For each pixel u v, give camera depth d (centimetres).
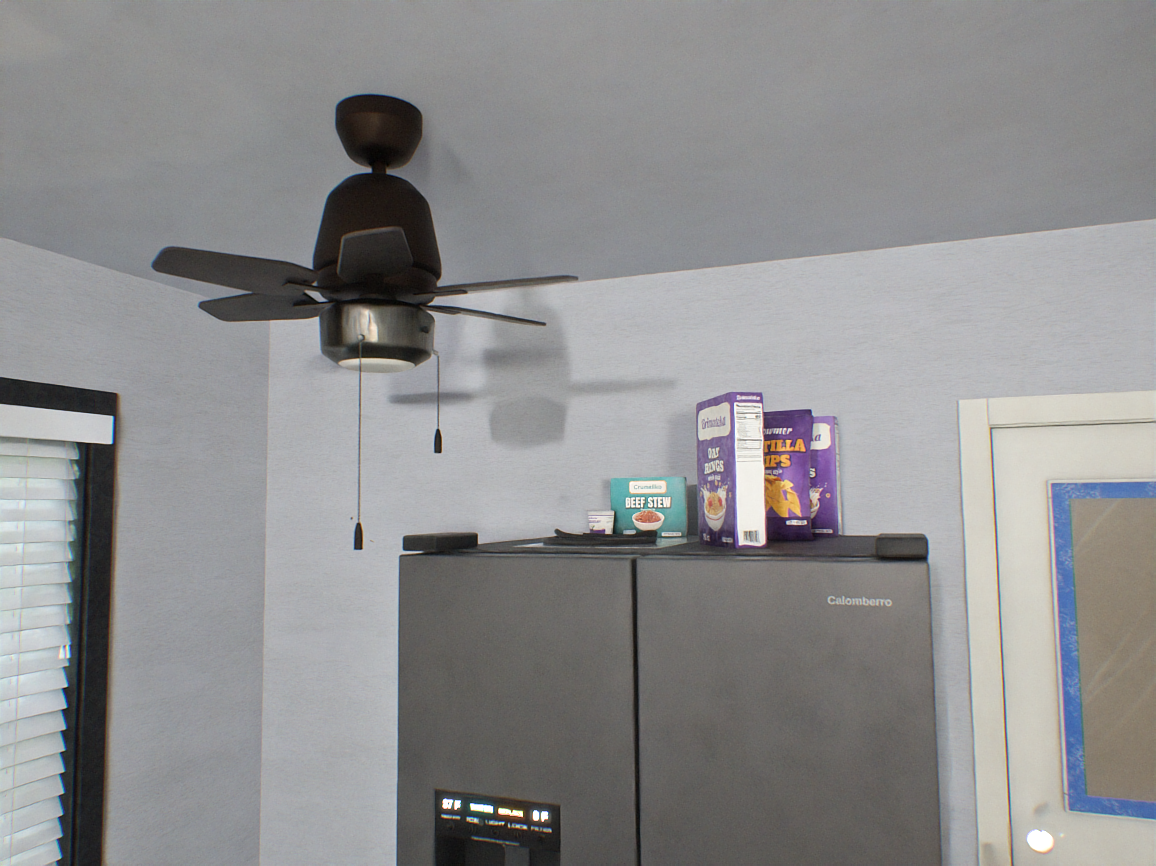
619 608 140.8
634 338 240.4
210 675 256.7
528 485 248.8
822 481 203.1
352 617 267.1
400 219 131.3
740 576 134.1
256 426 279.1
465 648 150.3
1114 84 132.9
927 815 122.2
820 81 131.0
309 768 268.7
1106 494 195.6
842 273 221.3
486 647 148.9
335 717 266.7
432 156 157.6
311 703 270.2
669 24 115.0
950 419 209.6
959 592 206.1
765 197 180.6
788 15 113.2
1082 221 198.2
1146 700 190.1
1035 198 182.8
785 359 225.0
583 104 137.8
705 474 169.7
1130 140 153.7
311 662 271.3
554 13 112.2
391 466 265.9
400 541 262.8
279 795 272.0
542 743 143.9
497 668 147.9
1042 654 199.1
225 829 260.0
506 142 151.9
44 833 208.9
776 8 111.5
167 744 241.0
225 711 261.8
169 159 157.7
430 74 127.7
